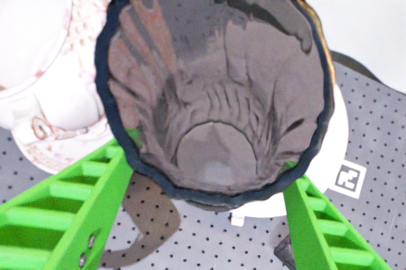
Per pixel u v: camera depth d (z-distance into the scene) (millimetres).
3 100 368
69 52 355
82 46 362
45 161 489
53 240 70
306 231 92
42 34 470
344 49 616
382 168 640
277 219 600
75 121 409
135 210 553
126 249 550
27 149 499
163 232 561
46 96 368
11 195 517
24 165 521
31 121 360
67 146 501
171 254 567
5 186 516
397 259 646
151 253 557
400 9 501
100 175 87
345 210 625
